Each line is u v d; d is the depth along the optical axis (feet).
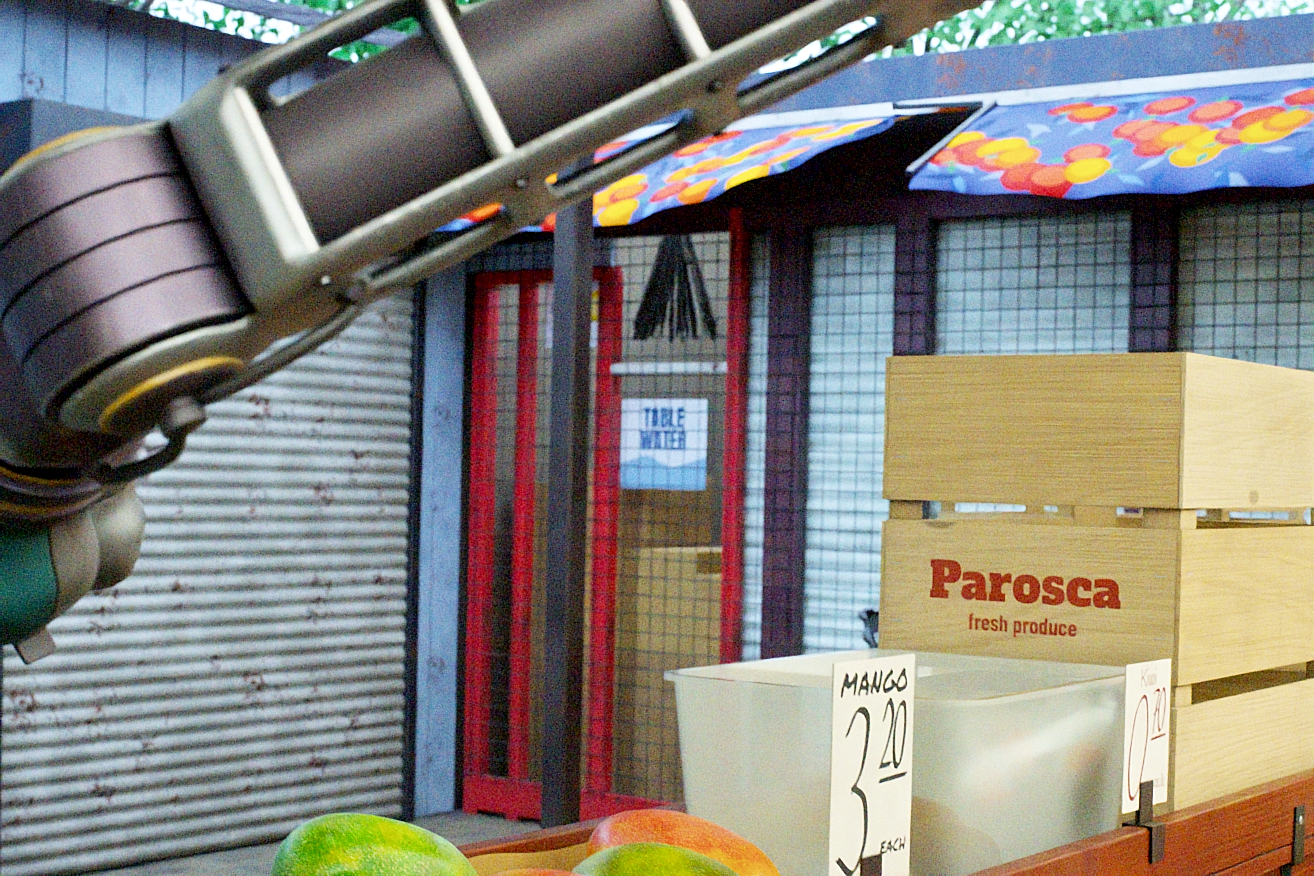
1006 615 5.209
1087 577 5.080
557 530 13.428
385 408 23.608
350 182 2.041
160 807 21.075
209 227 2.064
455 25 2.043
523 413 24.195
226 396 2.092
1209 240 19.521
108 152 2.021
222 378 2.096
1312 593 5.717
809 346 21.817
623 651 24.090
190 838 21.395
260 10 21.117
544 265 24.079
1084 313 20.261
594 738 23.492
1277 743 5.514
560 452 13.422
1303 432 5.627
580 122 2.002
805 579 22.173
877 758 3.711
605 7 2.038
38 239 2.003
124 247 2.001
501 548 25.142
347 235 2.001
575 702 13.458
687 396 28.167
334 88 2.066
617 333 23.503
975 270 21.024
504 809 24.291
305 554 22.656
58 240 1.997
